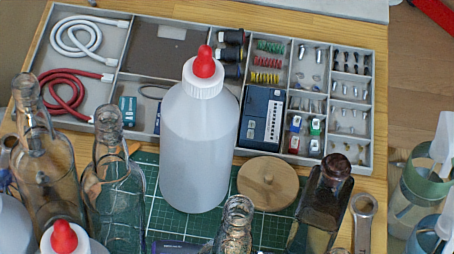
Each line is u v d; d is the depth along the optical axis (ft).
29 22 6.083
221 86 2.904
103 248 2.649
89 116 3.695
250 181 3.518
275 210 3.457
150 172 3.543
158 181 3.518
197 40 4.031
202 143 2.984
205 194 3.292
